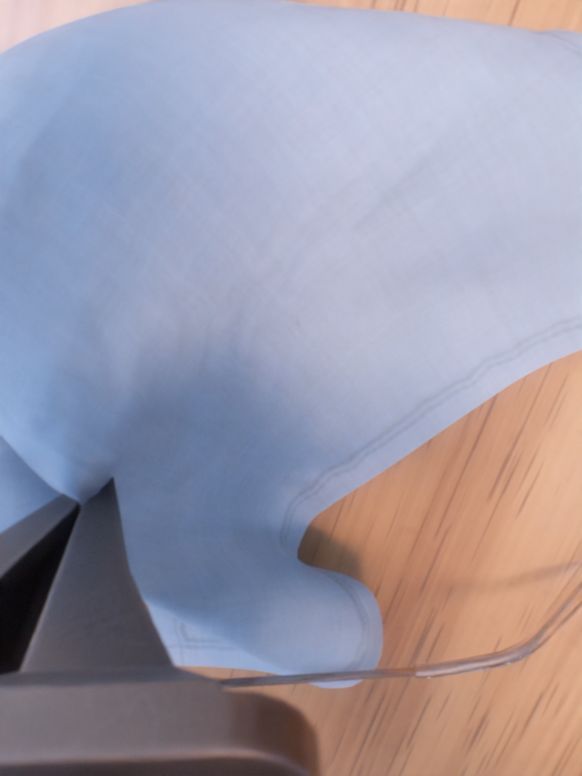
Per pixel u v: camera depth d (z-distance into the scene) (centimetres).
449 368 17.9
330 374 16.9
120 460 12.0
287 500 18.7
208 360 13.6
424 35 12.9
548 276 16.1
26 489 13.8
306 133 12.8
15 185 11.2
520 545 19.7
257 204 13.0
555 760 21.9
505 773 22.1
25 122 11.6
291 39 12.6
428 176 13.7
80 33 13.0
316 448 18.3
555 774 22.1
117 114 11.8
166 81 12.1
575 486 19.1
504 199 14.1
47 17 16.0
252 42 12.5
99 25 13.1
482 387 18.2
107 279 11.6
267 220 13.3
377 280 15.6
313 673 16.9
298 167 13.0
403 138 13.1
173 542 14.1
